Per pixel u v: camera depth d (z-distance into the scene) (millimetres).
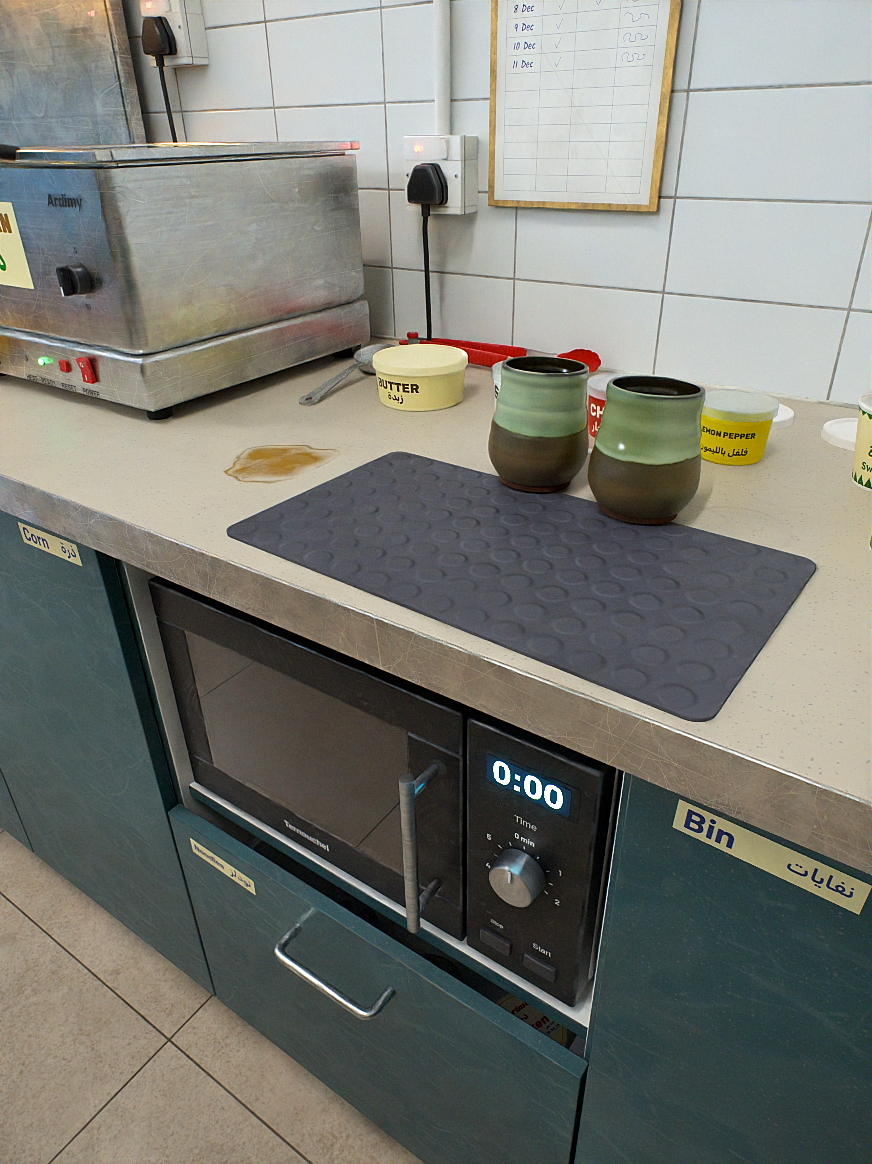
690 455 575
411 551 573
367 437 795
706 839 464
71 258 788
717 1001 519
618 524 606
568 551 569
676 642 467
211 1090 1104
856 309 808
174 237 786
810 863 428
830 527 601
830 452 736
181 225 789
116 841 1071
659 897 508
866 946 431
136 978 1253
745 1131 560
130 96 1183
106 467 736
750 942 479
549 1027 936
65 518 687
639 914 526
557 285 982
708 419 705
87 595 799
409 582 534
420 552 572
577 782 548
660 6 783
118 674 838
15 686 1039
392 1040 835
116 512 648
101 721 920
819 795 371
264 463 738
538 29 857
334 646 541
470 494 660
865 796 362
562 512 626
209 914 987
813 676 440
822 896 433
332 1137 1050
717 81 793
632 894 522
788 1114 526
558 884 608
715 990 515
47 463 748
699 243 867
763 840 440
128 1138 1053
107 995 1229
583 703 431
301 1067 1129
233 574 574
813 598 512
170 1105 1088
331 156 928
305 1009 938
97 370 845
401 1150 1035
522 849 615
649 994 556
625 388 611
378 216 1088
